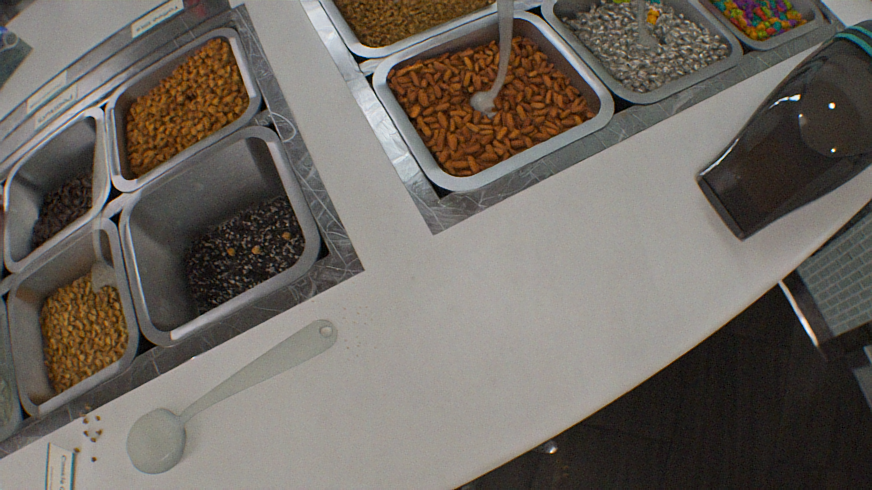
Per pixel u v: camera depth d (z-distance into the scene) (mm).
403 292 369
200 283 485
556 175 393
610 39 460
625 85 434
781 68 421
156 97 487
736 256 355
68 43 544
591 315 350
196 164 431
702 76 422
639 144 398
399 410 337
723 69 424
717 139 395
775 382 1106
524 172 395
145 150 464
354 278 376
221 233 505
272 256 490
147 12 531
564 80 453
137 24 525
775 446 1043
